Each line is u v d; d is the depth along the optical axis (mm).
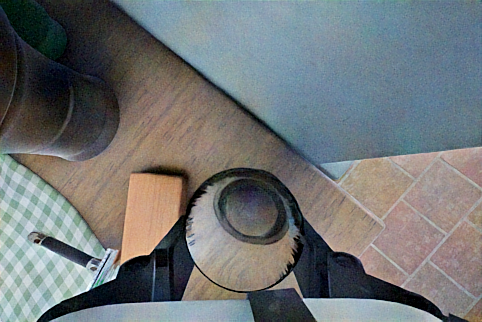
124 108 210
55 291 204
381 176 981
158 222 177
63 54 225
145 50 212
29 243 212
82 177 211
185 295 187
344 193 176
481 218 913
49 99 144
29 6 186
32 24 188
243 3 54
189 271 108
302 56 55
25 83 123
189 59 188
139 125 206
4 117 115
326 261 83
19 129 132
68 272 204
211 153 194
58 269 206
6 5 169
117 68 215
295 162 183
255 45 69
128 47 215
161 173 199
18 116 125
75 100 166
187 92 202
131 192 183
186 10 88
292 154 184
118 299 58
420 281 927
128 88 211
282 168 184
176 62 206
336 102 63
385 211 968
